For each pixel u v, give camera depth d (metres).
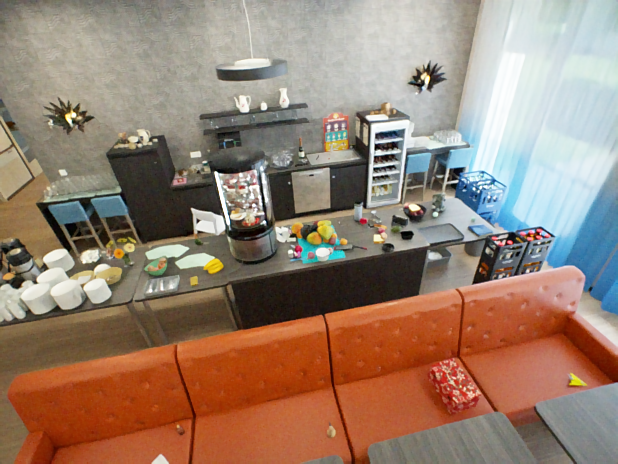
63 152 4.666
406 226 3.497
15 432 2.805
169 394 2.284
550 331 2.758
